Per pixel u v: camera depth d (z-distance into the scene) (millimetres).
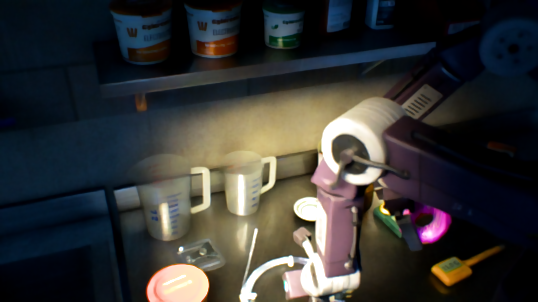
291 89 1388
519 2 702
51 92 1162
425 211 1005
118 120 1259
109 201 1383
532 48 666
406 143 544
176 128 1329
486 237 1330
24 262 1245
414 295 1161
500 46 678
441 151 533
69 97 1183
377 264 1242
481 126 1717
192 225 1352
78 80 1168
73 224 1349
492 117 1721
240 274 1207
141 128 1294
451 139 553
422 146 539
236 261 1243
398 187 573
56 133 1221
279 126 1444
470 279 1205
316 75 1391
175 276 1049
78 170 1297
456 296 1161
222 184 1463
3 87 1118
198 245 1277
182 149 1372
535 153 1679
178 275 1051
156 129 1310
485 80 1630
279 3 1089
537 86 1733
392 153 558
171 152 1365
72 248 1274
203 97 1306
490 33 674
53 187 1299
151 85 980
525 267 615
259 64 1039
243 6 1208
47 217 1319
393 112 592
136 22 967
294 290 864
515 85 1692
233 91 1327
